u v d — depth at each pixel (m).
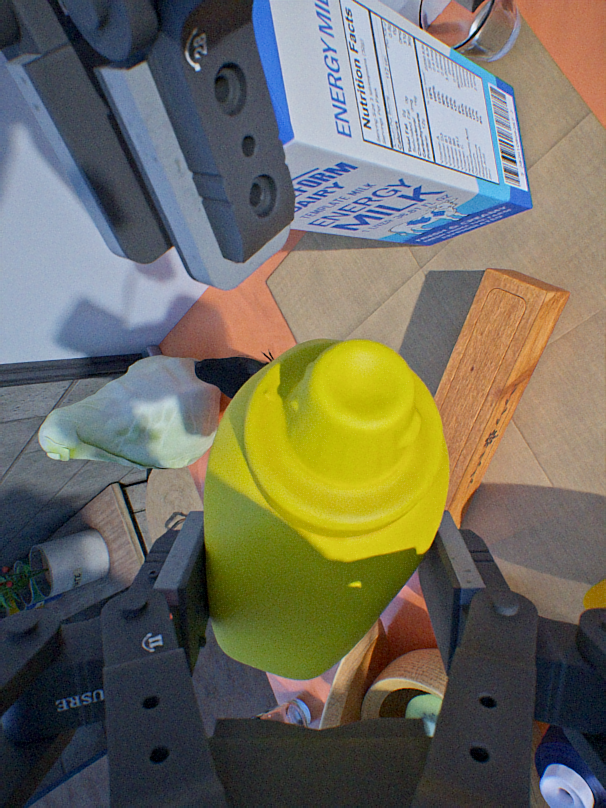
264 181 0.092
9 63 0.089
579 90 0.352
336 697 0.418
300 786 0.073
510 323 0.355
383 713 0.468
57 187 0.406
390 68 0.267
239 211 0.087
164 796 0.065
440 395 0.397
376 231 0.361
